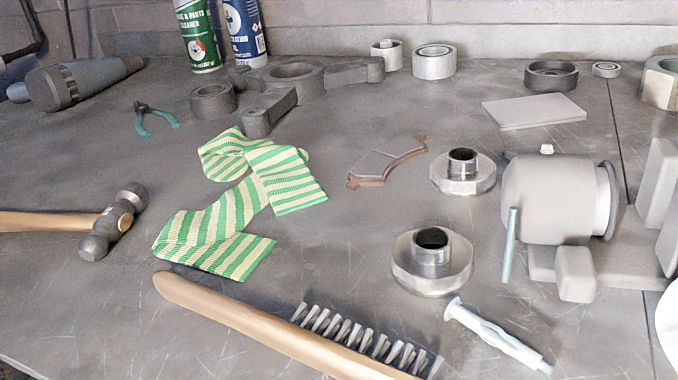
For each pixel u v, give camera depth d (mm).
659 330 297
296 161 550
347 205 474
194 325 360
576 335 308
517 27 754
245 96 786
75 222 473
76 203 547
